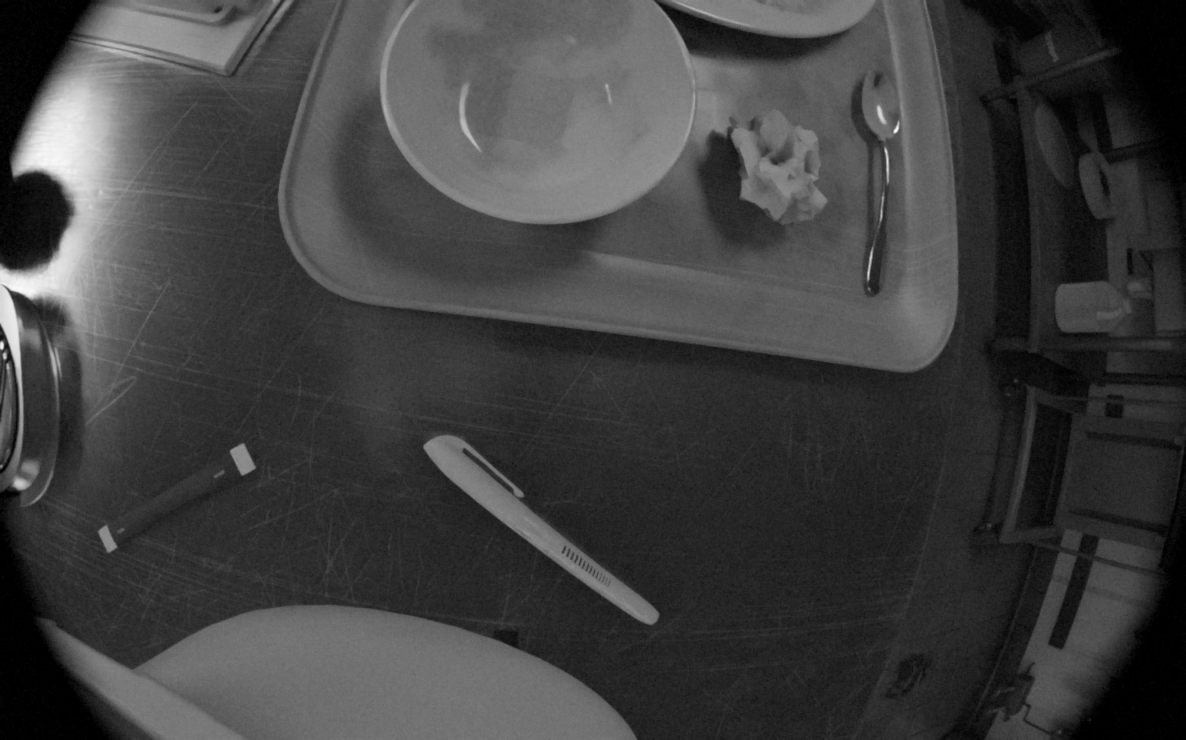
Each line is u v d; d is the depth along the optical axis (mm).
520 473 239
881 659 300
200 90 195
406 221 223
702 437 260
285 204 194
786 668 279
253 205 207
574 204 201
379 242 216
